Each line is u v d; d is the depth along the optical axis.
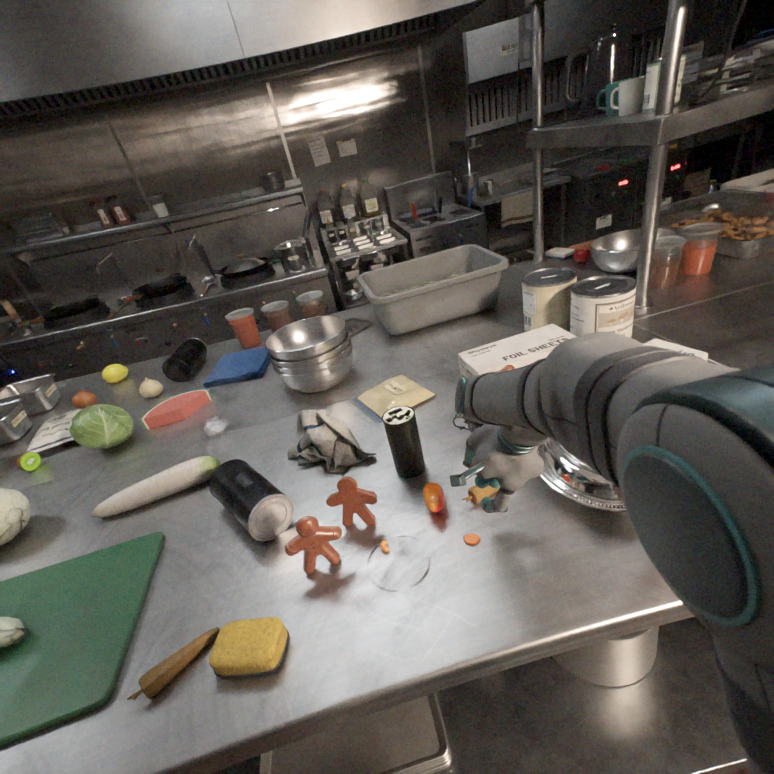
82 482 1.288
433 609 0.737
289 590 0.826
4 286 3.966
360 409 1.311
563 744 1.118
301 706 0.660
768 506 0.138
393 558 0.836
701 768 1.048
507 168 4.229
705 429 0.155
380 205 4.168
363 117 3.836
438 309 1.674
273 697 0.679
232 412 1.460
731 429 0.153
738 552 0.148
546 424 0.314
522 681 1.240
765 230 1.691
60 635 0.845
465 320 1.708
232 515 1.033
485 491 0.898
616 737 1.112
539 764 1.096
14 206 3.723
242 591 0.848
